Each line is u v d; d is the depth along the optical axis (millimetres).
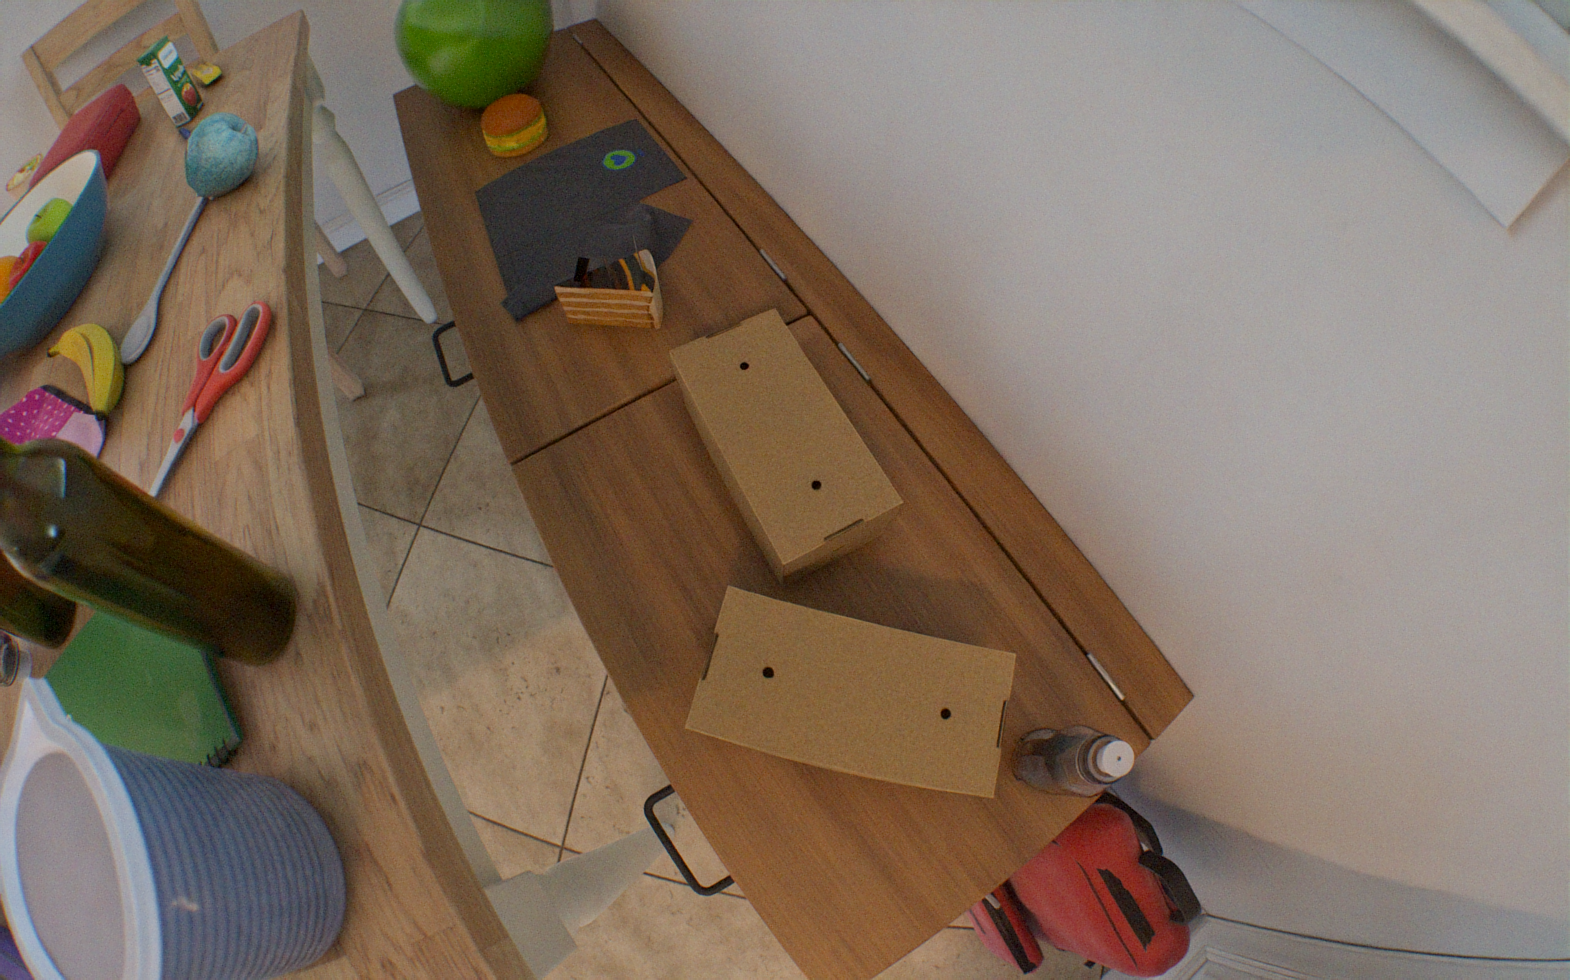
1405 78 192
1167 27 301
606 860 482
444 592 986
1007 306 568
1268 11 235
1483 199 184
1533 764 224
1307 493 365
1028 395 604
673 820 846
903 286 705
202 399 304
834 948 431
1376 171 238
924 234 623
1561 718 204
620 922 752
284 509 289
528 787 842
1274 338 344
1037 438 624
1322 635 391
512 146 880
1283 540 399
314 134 784
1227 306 366
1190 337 405
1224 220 338
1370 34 196
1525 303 190
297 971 165
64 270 309
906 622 590
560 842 805
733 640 477
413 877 207
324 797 217
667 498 635
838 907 451
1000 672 478
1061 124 411
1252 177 307
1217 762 570
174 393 316
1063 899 576
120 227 402
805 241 834
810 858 473
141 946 70
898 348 754
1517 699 237
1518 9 113
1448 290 228
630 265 697
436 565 1008
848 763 436
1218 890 661
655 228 819
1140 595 584
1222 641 500
